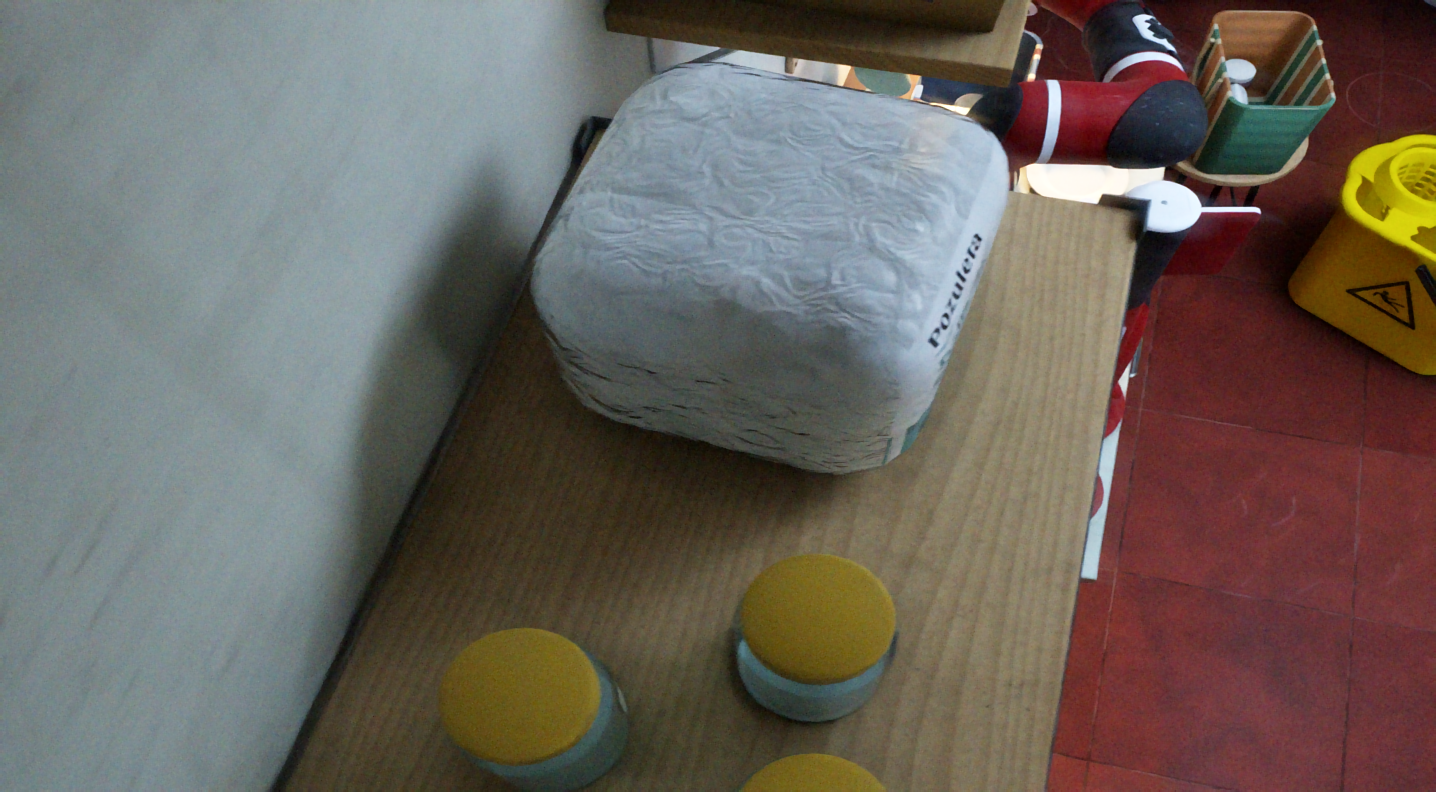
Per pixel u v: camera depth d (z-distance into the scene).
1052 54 3.356
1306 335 2.890
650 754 0.685
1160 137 1.311
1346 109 3.233
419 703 0.702
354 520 0.699
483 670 0.592
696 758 0.683
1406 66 3.304
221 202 0.492
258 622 0.618
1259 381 2.831
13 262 0.390
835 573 0.612
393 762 0.686
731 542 0.746
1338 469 2.716
